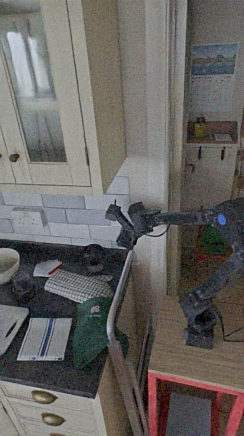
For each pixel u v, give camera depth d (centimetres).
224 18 177.1
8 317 112.7
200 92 201.2
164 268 137.1
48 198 129.0
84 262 139.7
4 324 110.0
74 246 139.2
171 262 155.4
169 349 100.3
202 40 185.5
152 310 151.9
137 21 87.4
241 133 228.8
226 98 199.7
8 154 83.9
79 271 134.5
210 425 145.0
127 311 132.0
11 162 84.7
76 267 137.0
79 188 84.5
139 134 105.8
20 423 120.3
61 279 124.0
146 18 85.1
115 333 104.8
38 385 91.7
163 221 97.3
